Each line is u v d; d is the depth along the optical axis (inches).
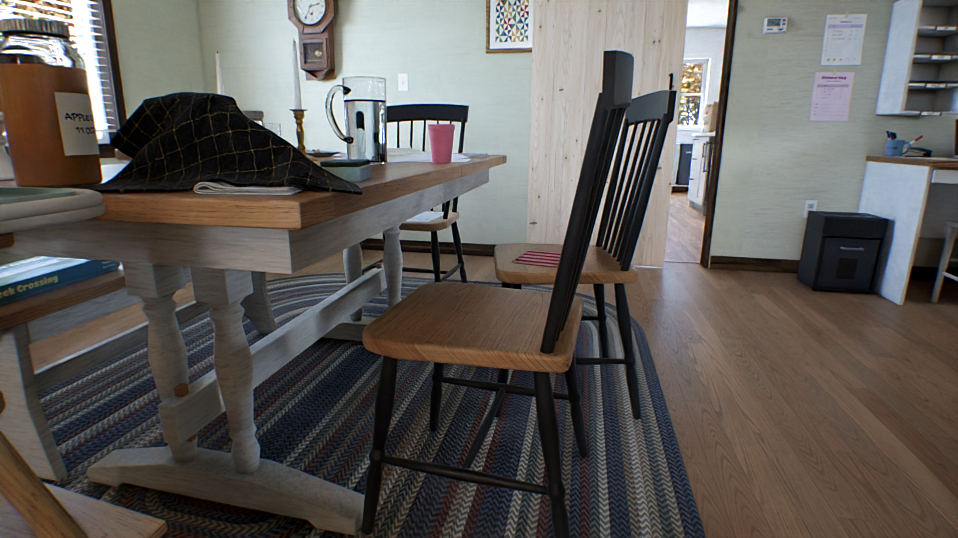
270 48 139.28
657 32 115.16
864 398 63.62
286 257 25.97
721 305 100.14
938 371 70.91
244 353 40.56
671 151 120.92
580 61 120.26
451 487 47.20
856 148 115.02
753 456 52.06
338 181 27.77
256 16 137.84
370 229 35.77
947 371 70.87
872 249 105.25
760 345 80.58
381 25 131.32
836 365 73.21
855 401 62.90
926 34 104.07
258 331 83.79
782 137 117.88
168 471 44.01
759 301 102.68
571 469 50.02
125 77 119.79
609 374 70.15
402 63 132.64
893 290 102.61
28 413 45.04
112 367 70.66
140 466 44.68
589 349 78.57
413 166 48.16
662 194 123.82
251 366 41.42
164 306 40.69
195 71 142.11
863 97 112.15
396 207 40.60
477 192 137.00
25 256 99.50
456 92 131.56
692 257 140.83
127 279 39.58
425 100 133.79
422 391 65.33
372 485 40.24
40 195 18.72
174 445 43.60
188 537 40.55
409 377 68.99
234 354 39.90
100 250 28.54
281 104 142.71
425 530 41.87
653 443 54.51
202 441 53.79
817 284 109.52
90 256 28.82
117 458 47.03
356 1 131.12
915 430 56.23
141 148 29.88
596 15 117.00
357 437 55.00
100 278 51.75
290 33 137.01
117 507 25.99
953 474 48.41
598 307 71.27
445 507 44.58
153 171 27.70
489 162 67.31
